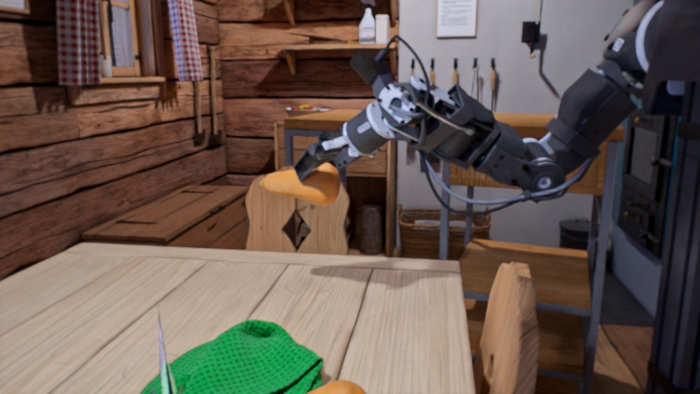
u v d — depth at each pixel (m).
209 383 0.625
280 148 3.076
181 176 2.966
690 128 0.560
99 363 0.710
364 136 0.729
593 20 3.007
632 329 2.407
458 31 3.117
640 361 2.141
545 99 3.138
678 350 0.584
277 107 3.469
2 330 0.804
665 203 2.369
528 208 3.291
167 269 1.051
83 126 2.123
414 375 0.677
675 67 0.547
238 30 3.397
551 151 0.789
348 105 3.388
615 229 3.067
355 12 3.261
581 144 0.707
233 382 0.637
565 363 1.650
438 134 0.704
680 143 0.581
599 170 1.482
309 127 1.794
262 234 1.502
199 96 3.066
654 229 2.472
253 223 1.503
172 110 2.840
